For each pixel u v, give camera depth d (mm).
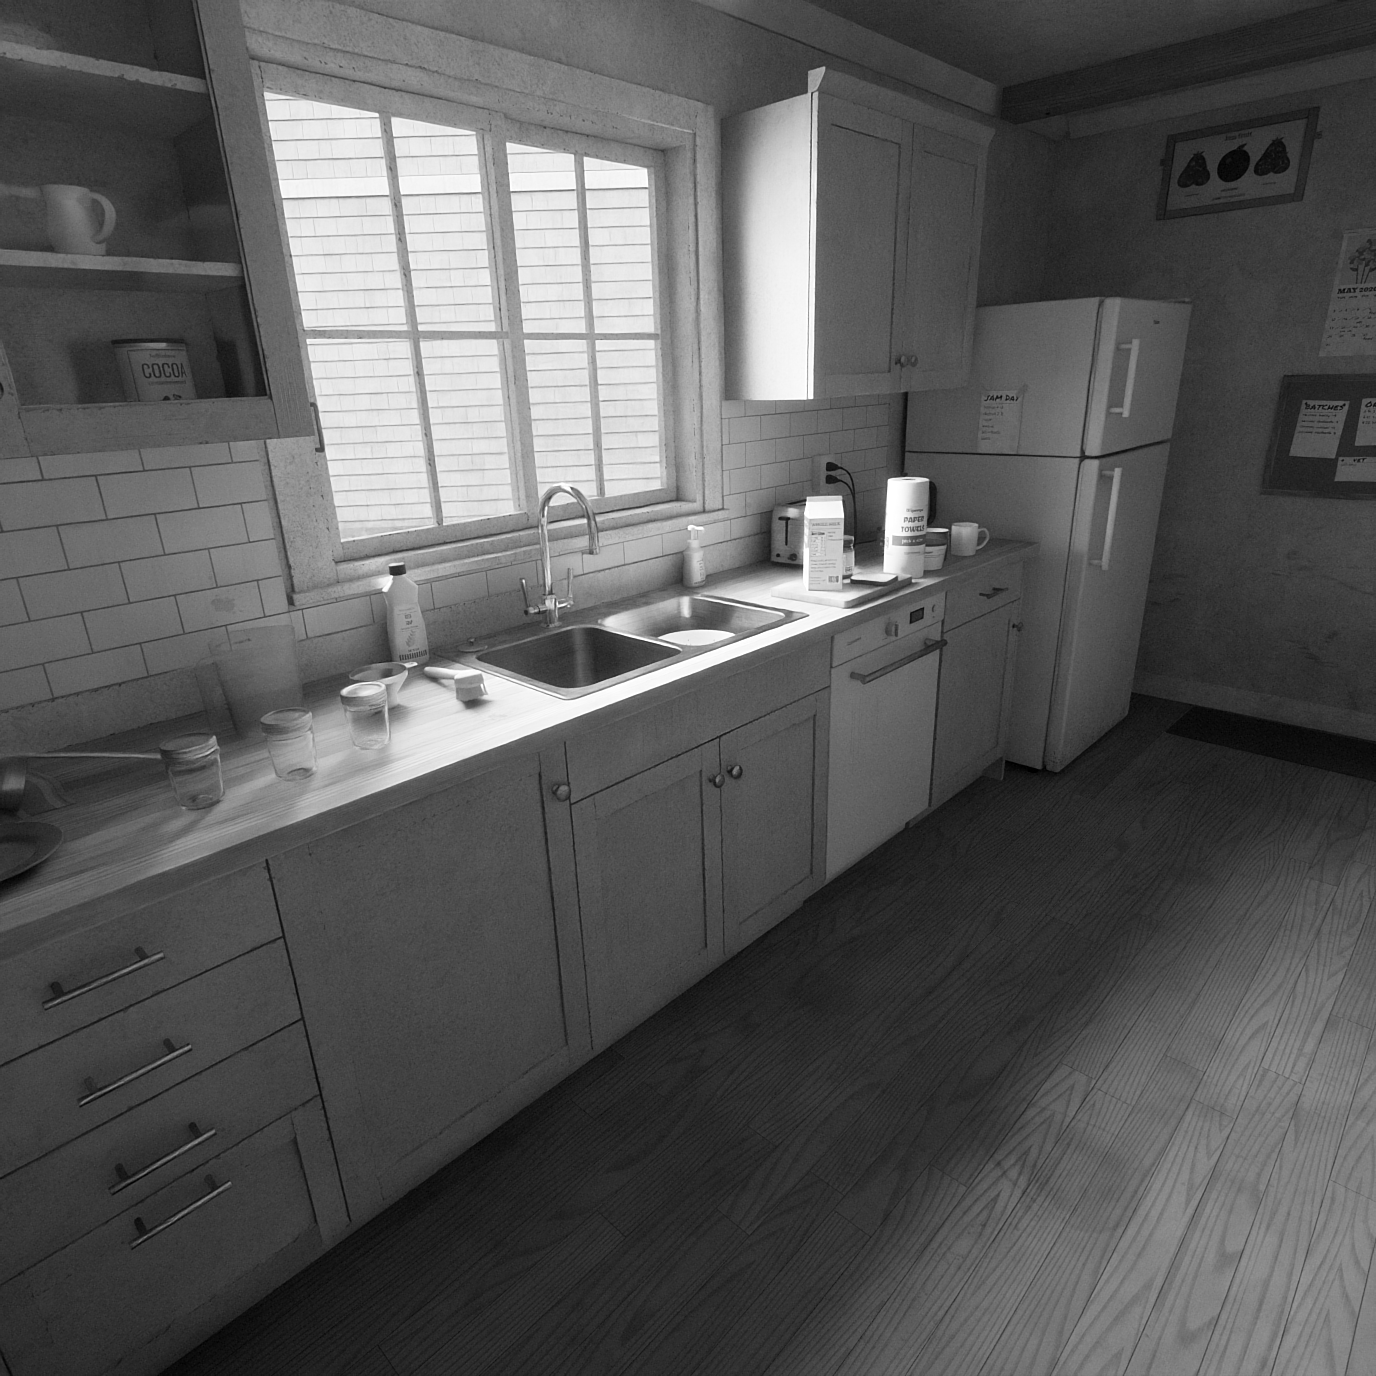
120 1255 1246
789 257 2300
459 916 1558
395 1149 1569
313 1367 1404
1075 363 2810
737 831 2111
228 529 1665
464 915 1565
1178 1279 1488
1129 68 2908
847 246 2347
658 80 2162
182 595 1632
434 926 1522
